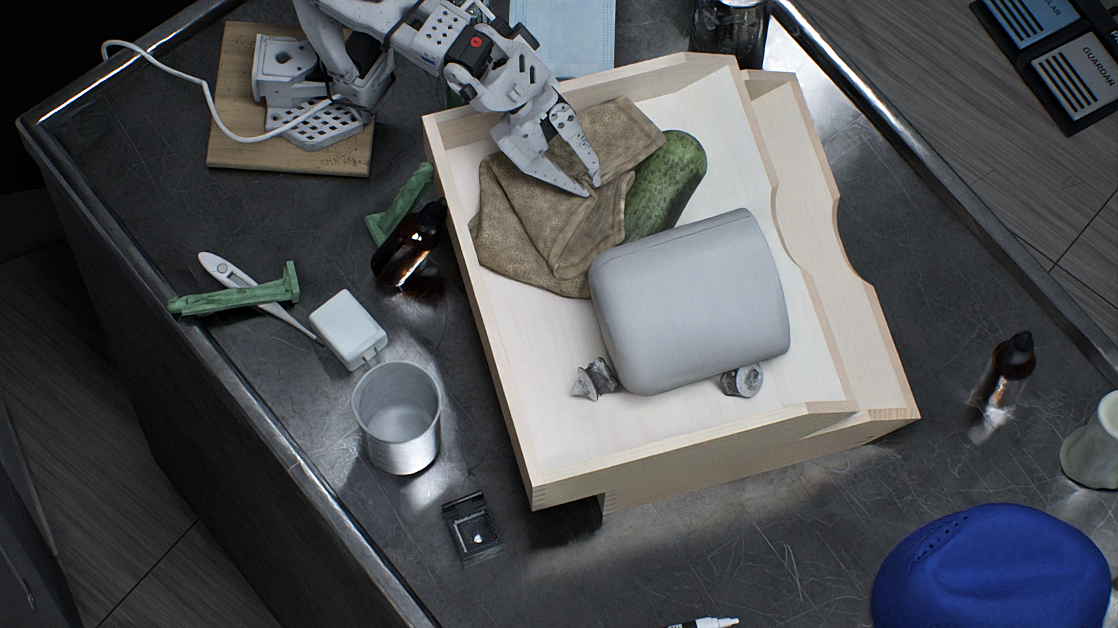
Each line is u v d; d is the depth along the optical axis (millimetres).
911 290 2235
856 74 2300
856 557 2140
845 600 2125
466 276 2121
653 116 2213
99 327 3162
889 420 2134
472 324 2214
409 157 2274
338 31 2118
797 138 2251
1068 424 2190
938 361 2209
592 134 2185
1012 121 3295
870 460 2173
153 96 2293
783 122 2261
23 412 3118
